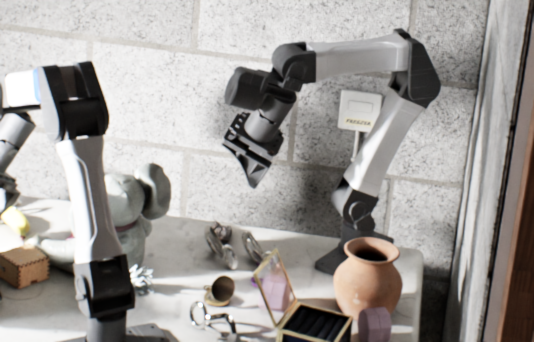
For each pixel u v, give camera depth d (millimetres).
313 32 2590
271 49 2611
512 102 1720
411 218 2689
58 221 2428
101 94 2028
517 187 1753
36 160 2746
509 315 1739
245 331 2108
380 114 2342
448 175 2652
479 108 2477
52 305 2128
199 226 2467
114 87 2676
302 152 2672
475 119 2543
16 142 2225
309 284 2286
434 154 2641
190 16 2610
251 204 2721
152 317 2122
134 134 2703
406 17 2559
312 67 2215
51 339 2026
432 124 2621
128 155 2719
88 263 1955
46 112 2005
